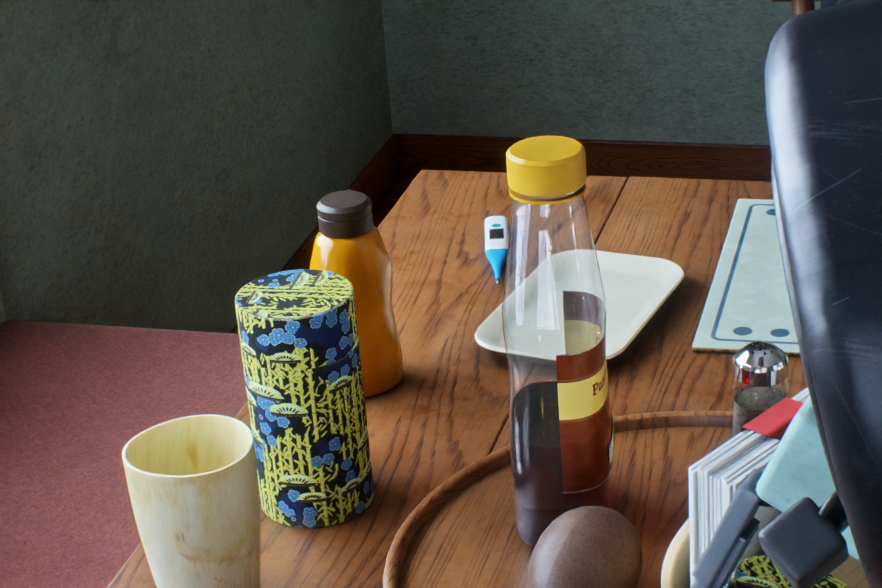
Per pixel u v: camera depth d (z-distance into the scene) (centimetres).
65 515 191.6
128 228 275.4
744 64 364.3
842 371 27.9
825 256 28.0
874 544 29.0
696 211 170.9
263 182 324.6
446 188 180.2
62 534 188.3
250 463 114.2
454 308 156.8
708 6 361.5
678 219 169.6
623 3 365.9
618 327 150.0
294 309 123.0
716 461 98.1
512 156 108.8
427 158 389.8
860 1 31.6
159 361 221.2
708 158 373.0
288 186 336.0
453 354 149.4
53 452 203.5
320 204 139.2
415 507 129.4
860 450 28.1
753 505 78.0
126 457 114.7
